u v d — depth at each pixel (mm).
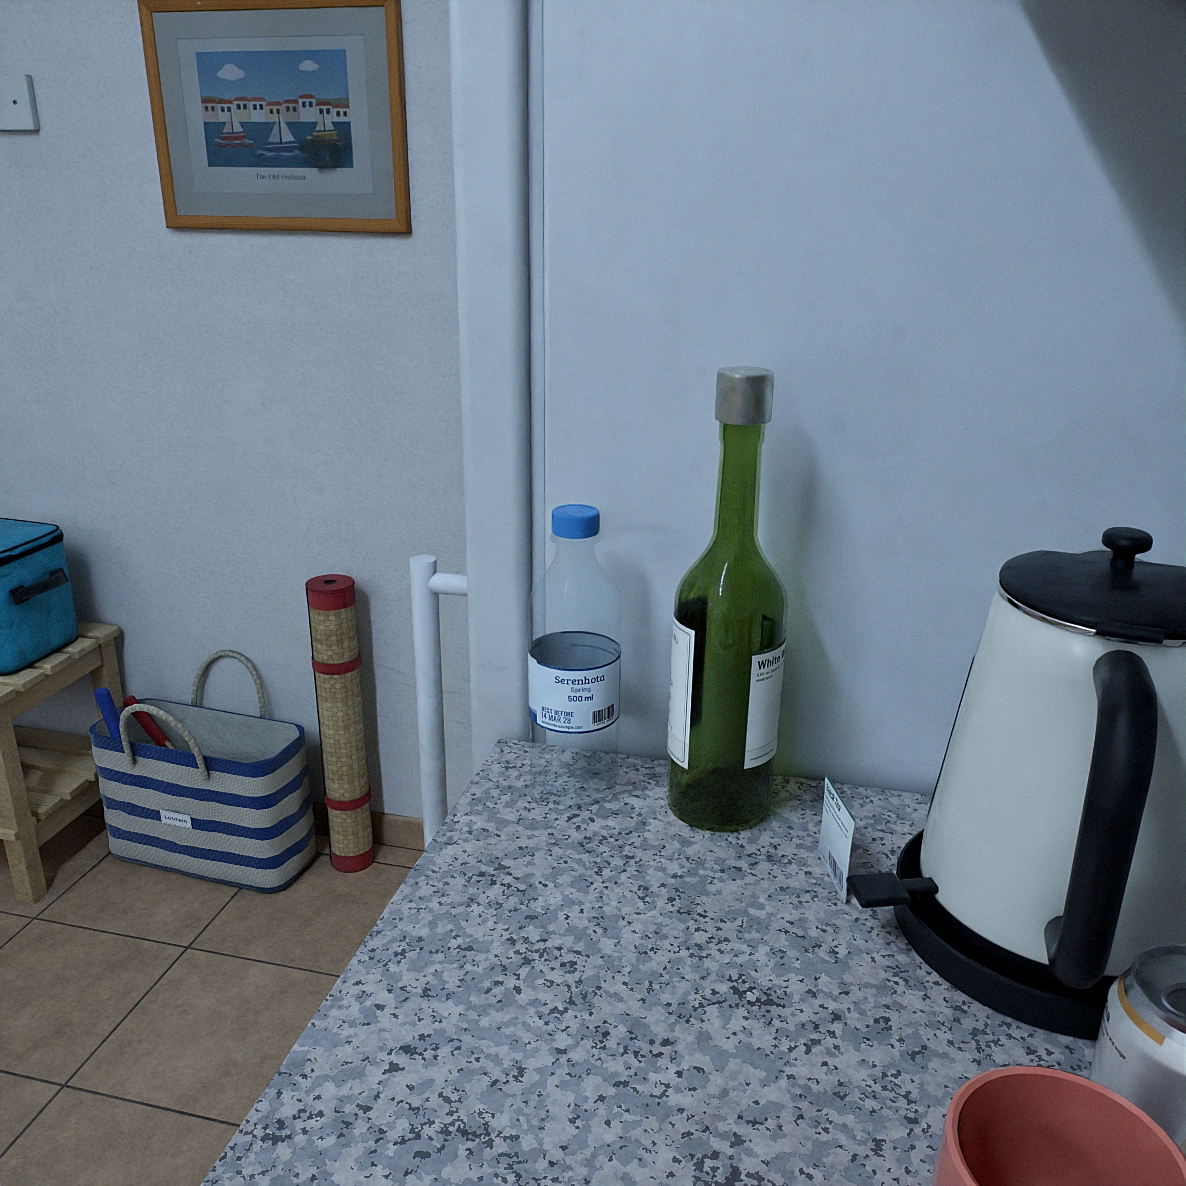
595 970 584
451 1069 517
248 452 2004
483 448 758
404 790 2195
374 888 2108
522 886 653
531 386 746
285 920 2013
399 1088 506
